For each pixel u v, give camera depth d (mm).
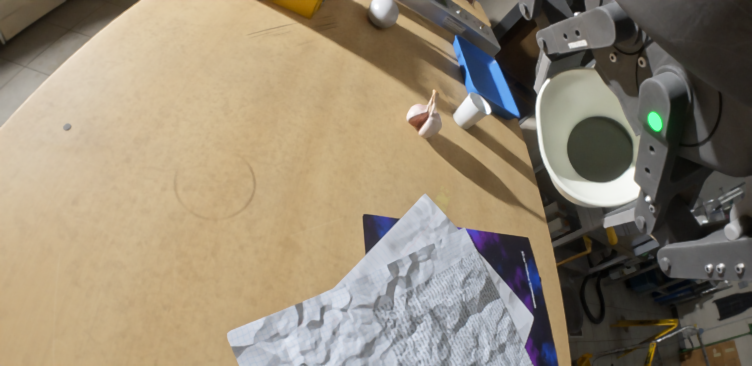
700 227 78
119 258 183
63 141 184
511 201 510
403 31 624
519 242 464
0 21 624
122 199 202
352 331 261
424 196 396
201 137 270
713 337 2879
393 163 397
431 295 325
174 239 216
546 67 129
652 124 63
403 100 481
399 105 468
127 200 205
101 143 207
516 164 588
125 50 256
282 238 271
